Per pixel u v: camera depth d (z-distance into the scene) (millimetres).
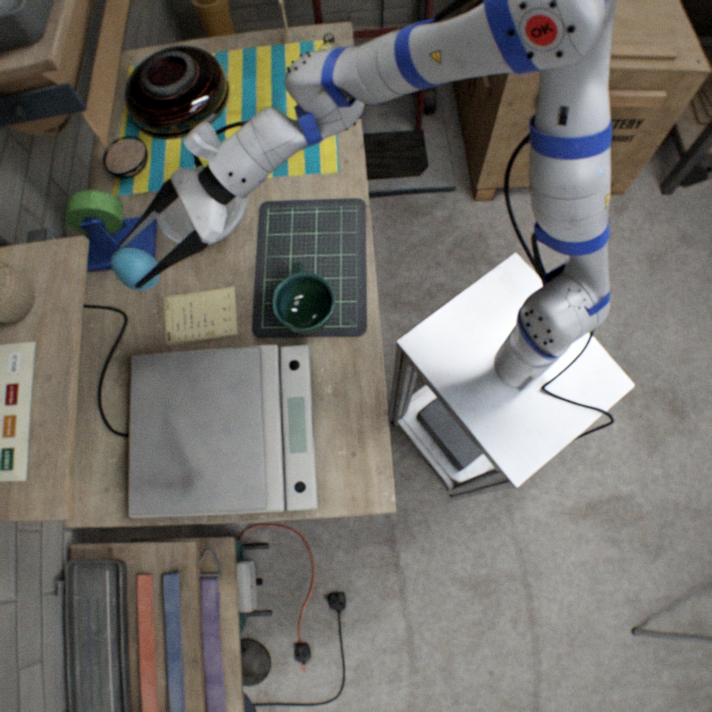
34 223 976
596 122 539
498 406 1032
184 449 974
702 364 1922
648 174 2140
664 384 1911
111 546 985
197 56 1186
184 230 1150
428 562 1798
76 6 794
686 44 1462
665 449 1850
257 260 1118
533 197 624
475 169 2034
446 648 1721
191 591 959
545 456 1003
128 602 957
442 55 514
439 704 1674
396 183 2119
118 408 1055
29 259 769
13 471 684
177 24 1901
